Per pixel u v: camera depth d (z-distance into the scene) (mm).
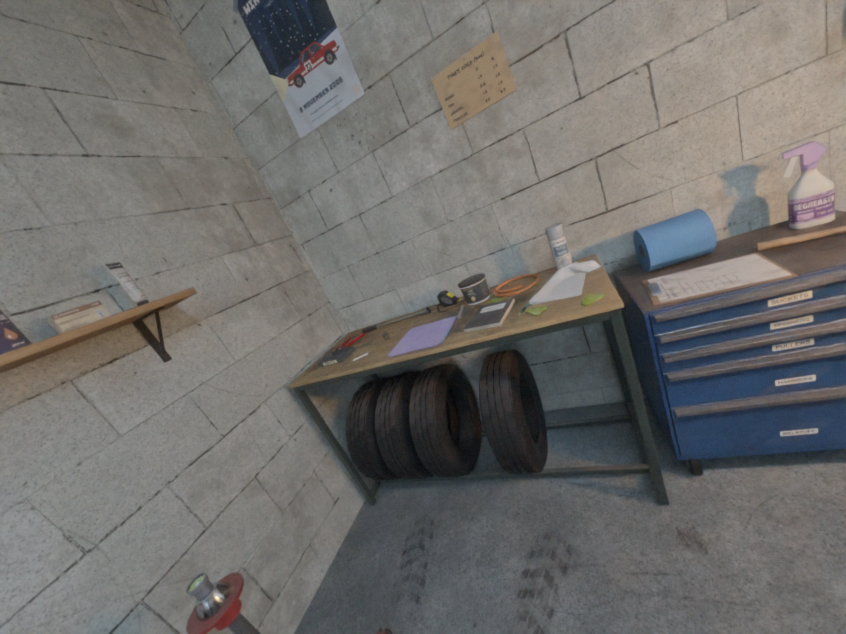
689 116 1149
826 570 877
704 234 1087
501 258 1577
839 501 993
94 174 1135
